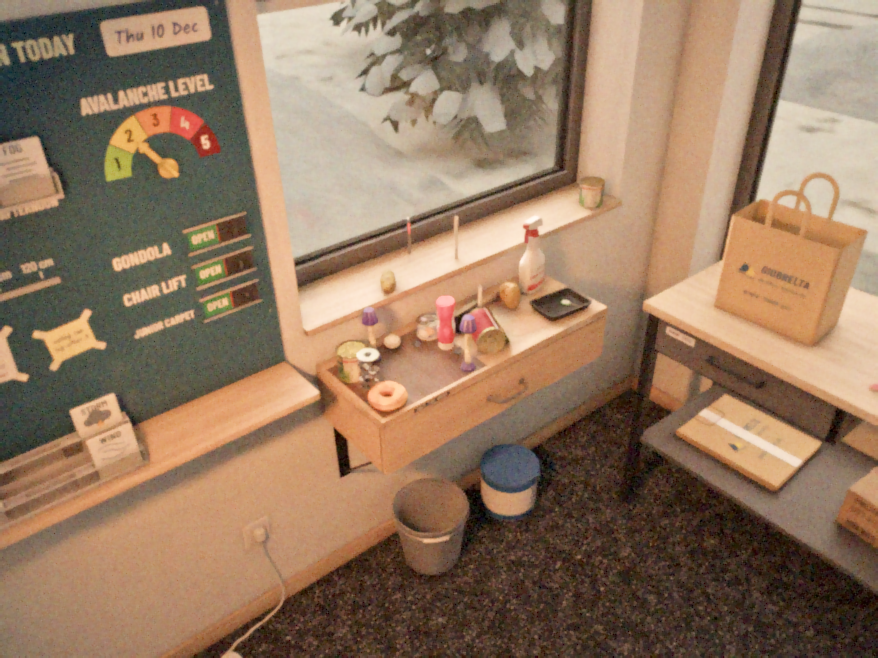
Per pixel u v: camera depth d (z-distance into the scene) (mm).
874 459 2550
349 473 2401
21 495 1564
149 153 1547
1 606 1814
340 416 2107
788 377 2008
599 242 2729
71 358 1641
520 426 2932
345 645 2319
